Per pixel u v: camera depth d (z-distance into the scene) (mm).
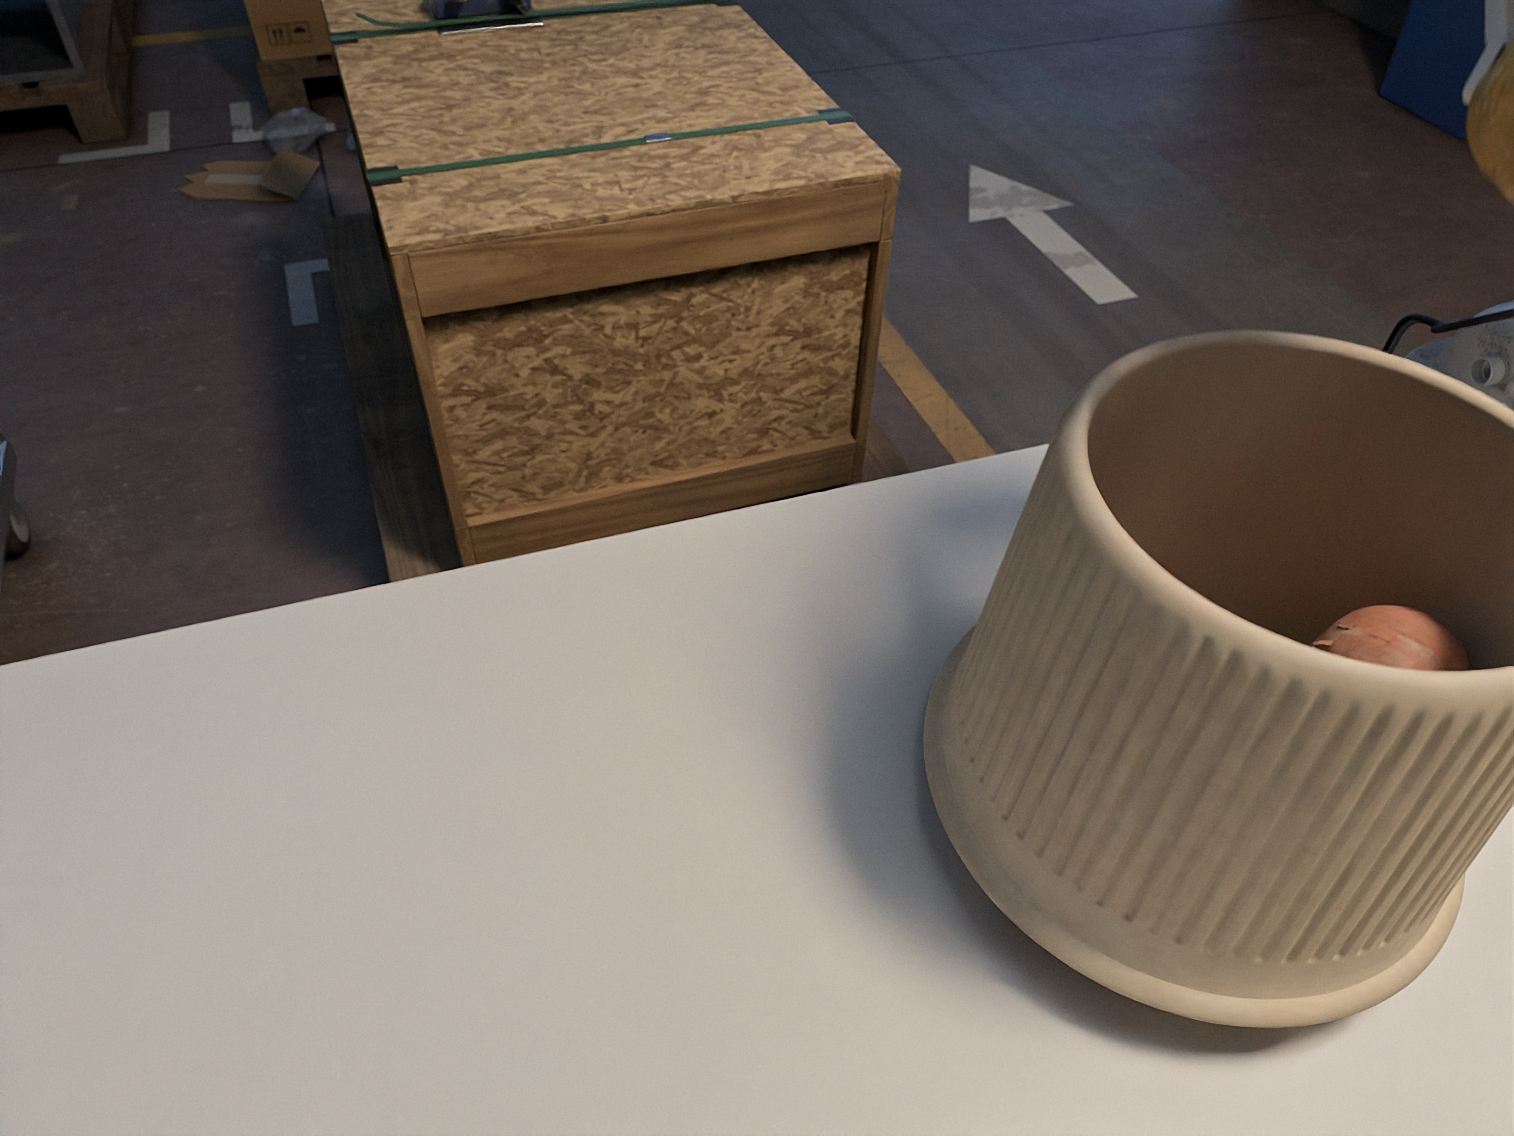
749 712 658
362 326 1959
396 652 683
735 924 563
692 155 1316
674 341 1383
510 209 1210
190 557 1745
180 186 2601
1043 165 2807
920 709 663
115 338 2159
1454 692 369
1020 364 2184
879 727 653
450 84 1441
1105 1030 530
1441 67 2980
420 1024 523
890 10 3565
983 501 797
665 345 1382
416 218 1191
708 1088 506
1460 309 2376
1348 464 548
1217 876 450
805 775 628
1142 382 512
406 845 589
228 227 2473
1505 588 495
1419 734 378
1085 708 449
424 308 1212
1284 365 523
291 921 557
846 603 723
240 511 1823
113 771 616
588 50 1536
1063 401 2101
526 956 548
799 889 578
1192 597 393
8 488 1641
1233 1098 510
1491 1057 526
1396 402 512
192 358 2120
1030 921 520
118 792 607
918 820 609
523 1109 497
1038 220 2600
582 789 617
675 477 1527
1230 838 432
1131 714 431
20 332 2164
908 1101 505
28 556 1737
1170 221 2617
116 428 1965
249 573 1724
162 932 551
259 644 684
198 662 673
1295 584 615
